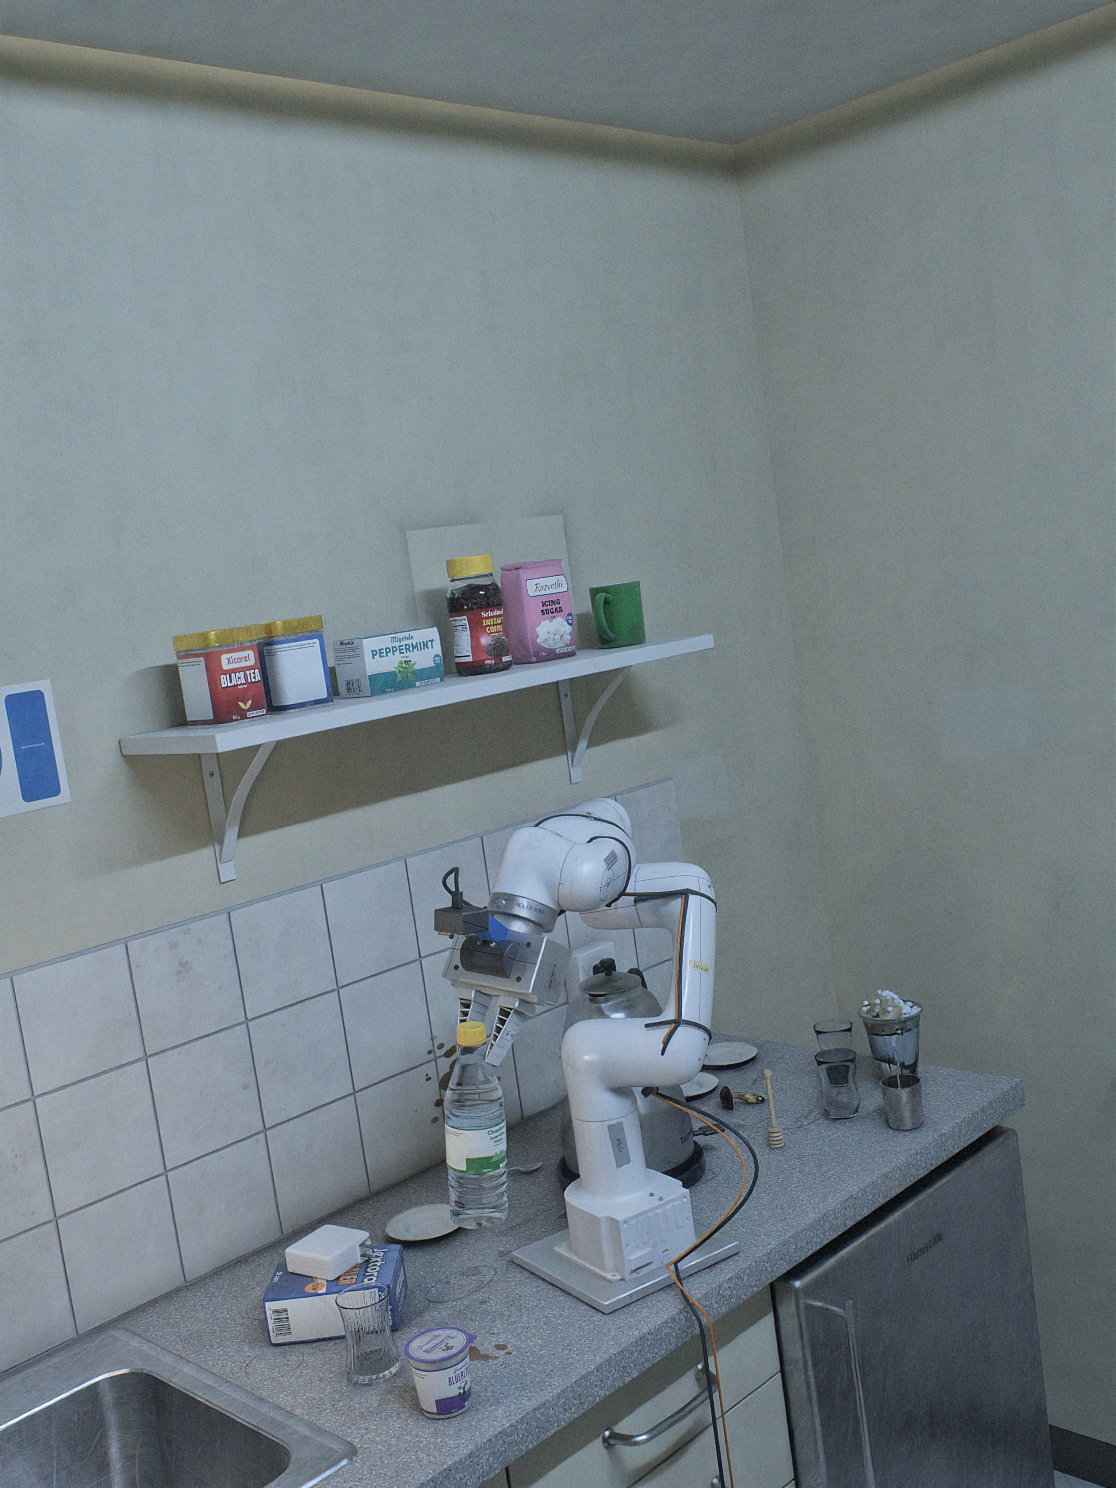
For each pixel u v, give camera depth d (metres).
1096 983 2.565
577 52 2.152
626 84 2.328
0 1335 1.774
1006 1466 2.203
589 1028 1.805
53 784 1.836
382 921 2.174
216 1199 1.978
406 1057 2.201
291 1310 1.746
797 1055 2.491
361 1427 1.559
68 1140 1.836
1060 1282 2.717
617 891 1.721
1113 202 2.315
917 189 2.535
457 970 1.672
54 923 1.836
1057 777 2.547
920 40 2.314
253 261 2.048
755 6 2.067
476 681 2.021
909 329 2.591
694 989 1.783
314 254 2.118
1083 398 2.401
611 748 2.523
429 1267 1.903
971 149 2.457
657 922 1.869
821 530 2.786
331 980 2.110
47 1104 1.818
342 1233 1.824
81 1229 1.846
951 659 2.647
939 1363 2.083
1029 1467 2.249
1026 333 2.447
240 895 2.019
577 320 2.482
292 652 1.907
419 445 2.245
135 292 1.924
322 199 2.129
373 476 2.184
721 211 2.745
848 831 2.864
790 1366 1.896
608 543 2.525
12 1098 1.788
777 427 2.813
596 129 2.520
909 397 2.613
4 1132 1.781
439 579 2.268
